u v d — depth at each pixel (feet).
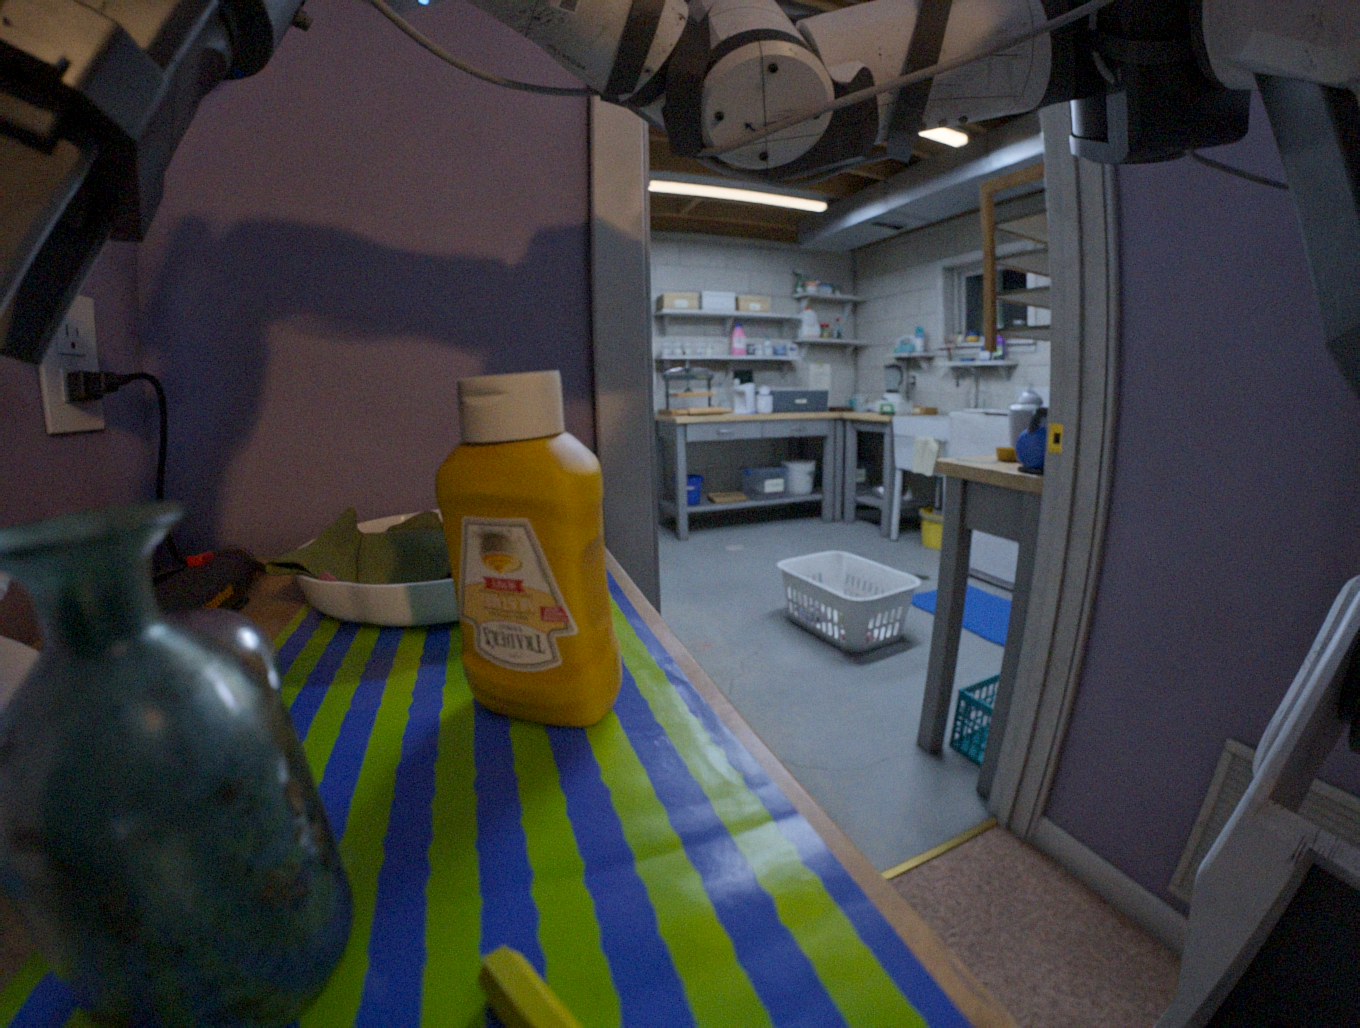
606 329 1.835
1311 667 0.627
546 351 1.824
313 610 1.128
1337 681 0.590
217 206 1.351
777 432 13.196
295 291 1.500
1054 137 2.894
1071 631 3.268
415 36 0.721
